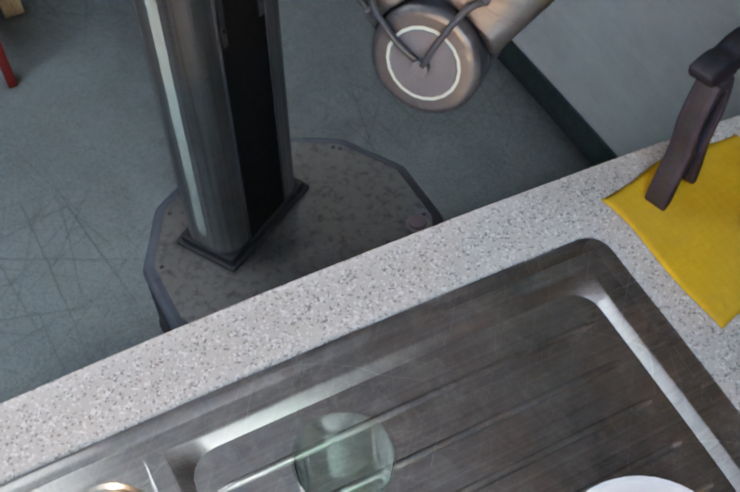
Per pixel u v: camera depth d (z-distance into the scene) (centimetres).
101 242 191.1
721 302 76.0
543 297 75.6
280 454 68.5
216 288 154.7
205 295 154.0
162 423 68.4
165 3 108.3
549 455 69.3
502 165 205.2
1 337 179.4
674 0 156.7
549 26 196.6
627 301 75.4
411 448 69.1
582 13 183.5
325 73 217.5
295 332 73.0
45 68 216.5
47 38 221.9
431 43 69.2
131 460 67.1
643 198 81.1
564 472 68.7
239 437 69.0
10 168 200.6
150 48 117.6
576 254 77.4
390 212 163.8
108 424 68.6
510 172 204.3
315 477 67.7
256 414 69.2
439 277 76.0
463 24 67.7
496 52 71.5
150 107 210.4
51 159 202.0
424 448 68.9
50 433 68.1
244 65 126.7
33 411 68.9
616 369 73.0
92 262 188.6
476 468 68.5
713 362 73.3
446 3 67.9
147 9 110.9
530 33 204.9
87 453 67.0
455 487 67.8
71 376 70.5
